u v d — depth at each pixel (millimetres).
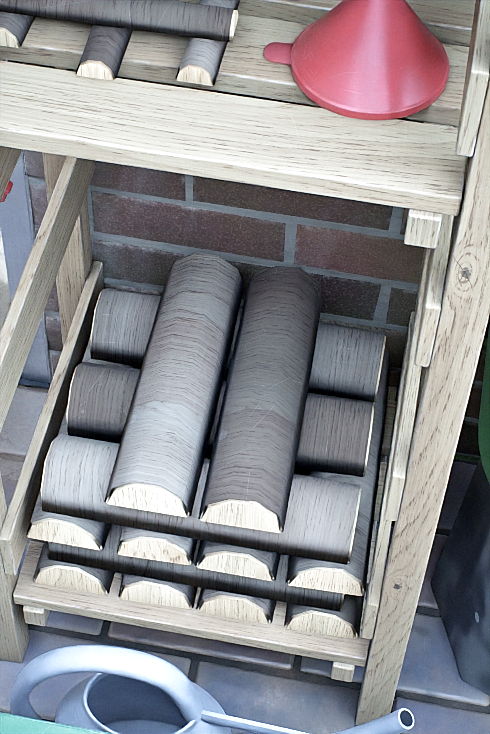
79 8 1057
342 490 1424
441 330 1084
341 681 1660
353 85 1022
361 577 1437
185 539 1456
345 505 1412
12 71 1050
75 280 1657
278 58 1064
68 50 1067
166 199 1593
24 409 1878
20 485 1483
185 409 1426
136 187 1583
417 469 1225
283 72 1059
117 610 1536
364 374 1531
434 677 1663
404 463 1248
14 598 1546
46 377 1894
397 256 1593
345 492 1423
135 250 1663
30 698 1631
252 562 1439
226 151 1006
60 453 1439
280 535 1417
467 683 1660
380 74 1018
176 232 1628
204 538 1436
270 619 1528
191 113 1028
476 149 942
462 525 1603
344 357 1532
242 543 1432
